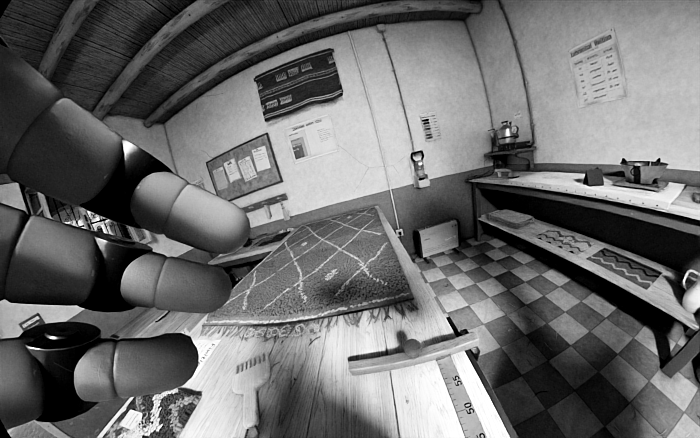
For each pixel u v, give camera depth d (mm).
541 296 886
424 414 180
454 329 318
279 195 1812
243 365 323
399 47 1366
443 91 1509
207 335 438
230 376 290
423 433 153
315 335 400
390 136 1664
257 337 415
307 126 1616
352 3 962
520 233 1221
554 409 320
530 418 346
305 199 1855
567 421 248
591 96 532
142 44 509
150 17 390
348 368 272
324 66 1408
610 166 561
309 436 172
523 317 823
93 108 581
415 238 1852
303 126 1615
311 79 1433
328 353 339
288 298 561
